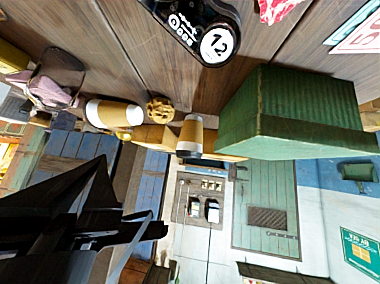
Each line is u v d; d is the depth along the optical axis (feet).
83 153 1.924
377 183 3.396
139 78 0.545
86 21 0.337
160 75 0.506
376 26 0.262
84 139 1.987
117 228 0.279
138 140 1.152
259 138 0.338
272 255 4.467
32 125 8.538
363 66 0.357
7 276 0.166
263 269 4.270
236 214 4.867
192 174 5.264
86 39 0.390
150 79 0.540
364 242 3.497
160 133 1.125
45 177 1.898
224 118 0.653
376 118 3.266
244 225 4.758
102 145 1.919
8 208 0.206
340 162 4.313
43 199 0.233
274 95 0.366
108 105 0.711
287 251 4.477
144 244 4.826
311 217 4.678
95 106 0.703
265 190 5.017
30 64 0.548
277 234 4.611
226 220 4.825
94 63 0.489
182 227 4.857
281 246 4.524
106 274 1.493
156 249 4.765
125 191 1.720
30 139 8.275
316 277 4.236
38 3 0.309
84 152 1.926
